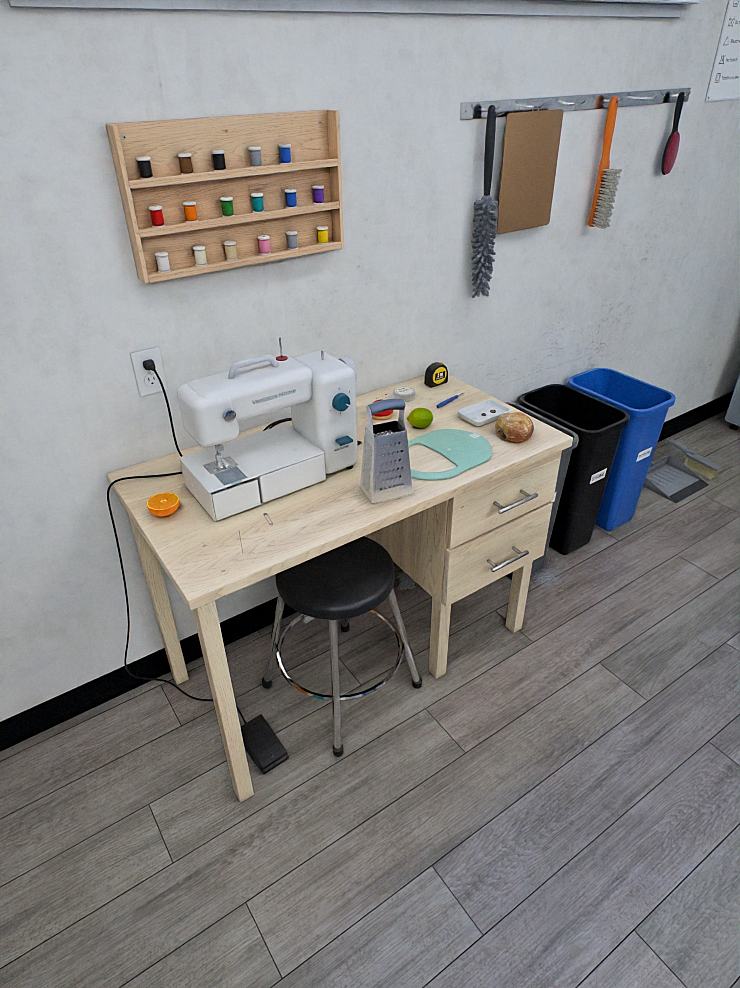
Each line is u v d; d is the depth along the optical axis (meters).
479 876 1.514
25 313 1.356
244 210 1.509
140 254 1.384
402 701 1.928
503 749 1.789
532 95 1.831
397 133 1.649
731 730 1.826
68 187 1.297
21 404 1.433
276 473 1.465
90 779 1.737
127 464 1.643
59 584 1.688
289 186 1.544
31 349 1.394
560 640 2.117
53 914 1.463
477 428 1.773
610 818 1.622
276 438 1.574
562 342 2.413
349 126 1.569
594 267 2.322
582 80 1.907
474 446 1.684
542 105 1.797
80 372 1.474
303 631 2.171
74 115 1.248
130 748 1.813
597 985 1.333
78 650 1.815
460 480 1.558
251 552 1.345
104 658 1.879
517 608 2.083
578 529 2.419
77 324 1.423
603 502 2.548
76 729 1.868
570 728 1.841
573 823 1.614
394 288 1.864
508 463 1.619
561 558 2.460
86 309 1.420
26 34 1.154
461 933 1.416
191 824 1.629
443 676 2.003
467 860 1.544
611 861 1.536
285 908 1.464
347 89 1.525
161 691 1.975
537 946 1.393
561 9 1.742
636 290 2.526
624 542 2.534
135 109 1.301
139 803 1.678
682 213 2.469
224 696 1.453
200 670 2.040
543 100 1.855
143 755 1.794
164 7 1.241
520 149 1.850
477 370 2.220
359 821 1.628
